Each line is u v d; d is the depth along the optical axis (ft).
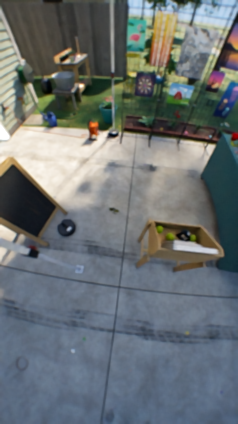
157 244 2.832
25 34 11.333
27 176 4.107
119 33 11.017
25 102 9.558
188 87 5.916
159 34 4.450
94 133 8.385
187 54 4.849
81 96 11.567
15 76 8.110
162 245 3.389
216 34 4.146
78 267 5.090
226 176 5.153
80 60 9.788
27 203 4.311
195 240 3.571
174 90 6.135
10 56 7.368
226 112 6.530
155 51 4.943
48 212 5.196
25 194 4.187
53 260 2.859
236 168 4.607
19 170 3.855
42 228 5.064
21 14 10.142
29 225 4.524
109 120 9.466
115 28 10.721
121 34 11.069
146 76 5.804
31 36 11.474
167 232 3.874
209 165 6.508
